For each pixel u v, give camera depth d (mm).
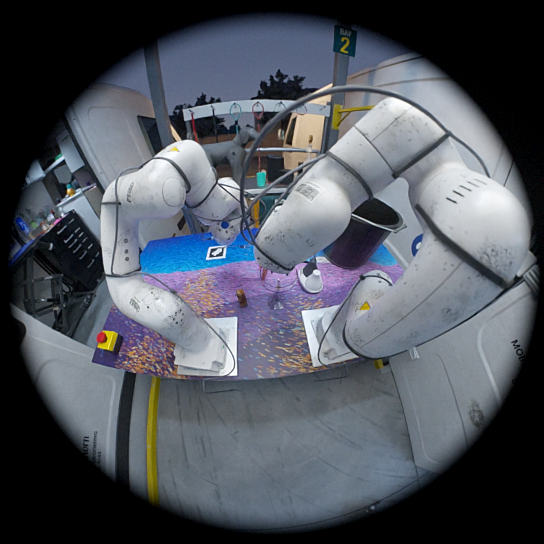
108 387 511
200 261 672
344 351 344
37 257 697
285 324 482
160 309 203
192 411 748
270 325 480
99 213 1172
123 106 611
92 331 1005
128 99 625
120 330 427
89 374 424
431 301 81
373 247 508
